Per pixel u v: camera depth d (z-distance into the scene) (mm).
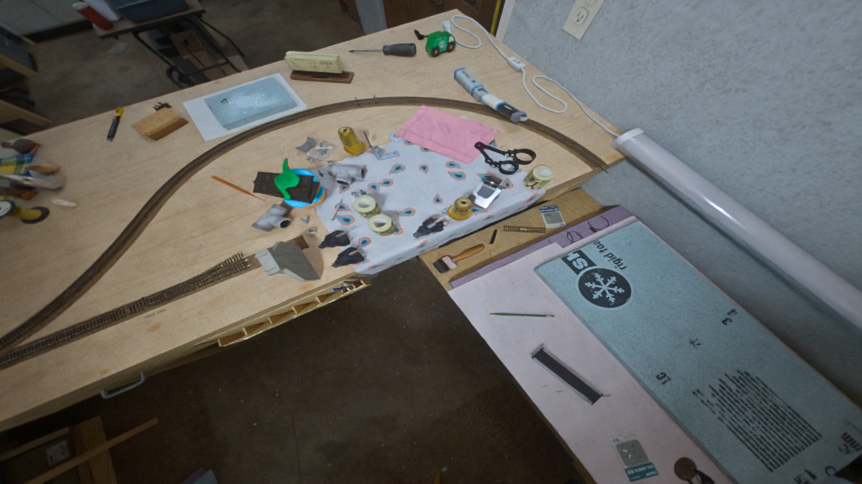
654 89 471
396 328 1387
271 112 590
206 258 478
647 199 628
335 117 598
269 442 1212
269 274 359
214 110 581
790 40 321
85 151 572
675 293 572
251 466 1180
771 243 435
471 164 545
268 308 450
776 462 462
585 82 569
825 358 526
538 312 589
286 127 590
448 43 646
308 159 543
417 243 481
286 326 1398
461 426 1224
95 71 2147
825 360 528
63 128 597
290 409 1258
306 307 577
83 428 1187
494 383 1287
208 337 474
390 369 1316
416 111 602
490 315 588
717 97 409
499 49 667
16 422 484
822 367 542
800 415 487
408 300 1439
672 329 545
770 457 465
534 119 588
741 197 467
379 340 1366
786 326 549
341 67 610
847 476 529
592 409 520
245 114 575
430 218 451
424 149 561
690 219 572
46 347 420
